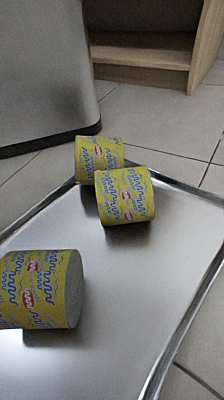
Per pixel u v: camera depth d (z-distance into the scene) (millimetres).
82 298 359
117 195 375
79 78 535
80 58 510
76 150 435
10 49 466
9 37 456
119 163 443
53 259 299
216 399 282
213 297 346
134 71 821
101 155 438
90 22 1035
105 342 320
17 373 310
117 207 379
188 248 400
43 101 547
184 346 310
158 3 890
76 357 312
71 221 461
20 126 572
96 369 302
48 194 492
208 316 330
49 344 325
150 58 771
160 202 473
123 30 991
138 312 340
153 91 804
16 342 331
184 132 629
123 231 435
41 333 334
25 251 326
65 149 626
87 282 377
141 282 369
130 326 329
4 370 314
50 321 281
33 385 301
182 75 757
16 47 467
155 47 832
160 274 375
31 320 282
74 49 494
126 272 382
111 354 310
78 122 608
